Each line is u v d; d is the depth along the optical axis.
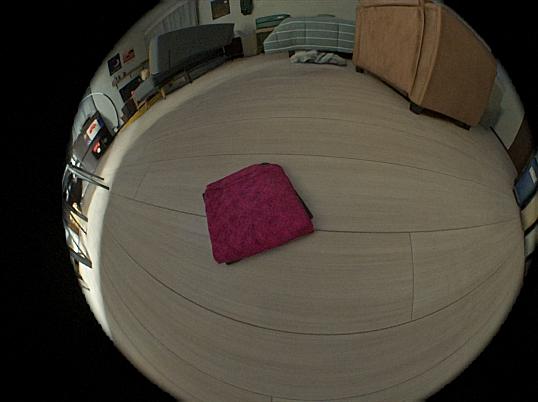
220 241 0.179
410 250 0.184
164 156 0.332
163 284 0.155
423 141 0.325
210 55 1.323
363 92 0.488
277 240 0.186
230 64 1.336
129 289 0.122
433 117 0.434
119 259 0.153
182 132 0.392
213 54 1.371
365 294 0.159
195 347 0.102
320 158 0.283
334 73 0.651
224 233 0.186
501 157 0.391
